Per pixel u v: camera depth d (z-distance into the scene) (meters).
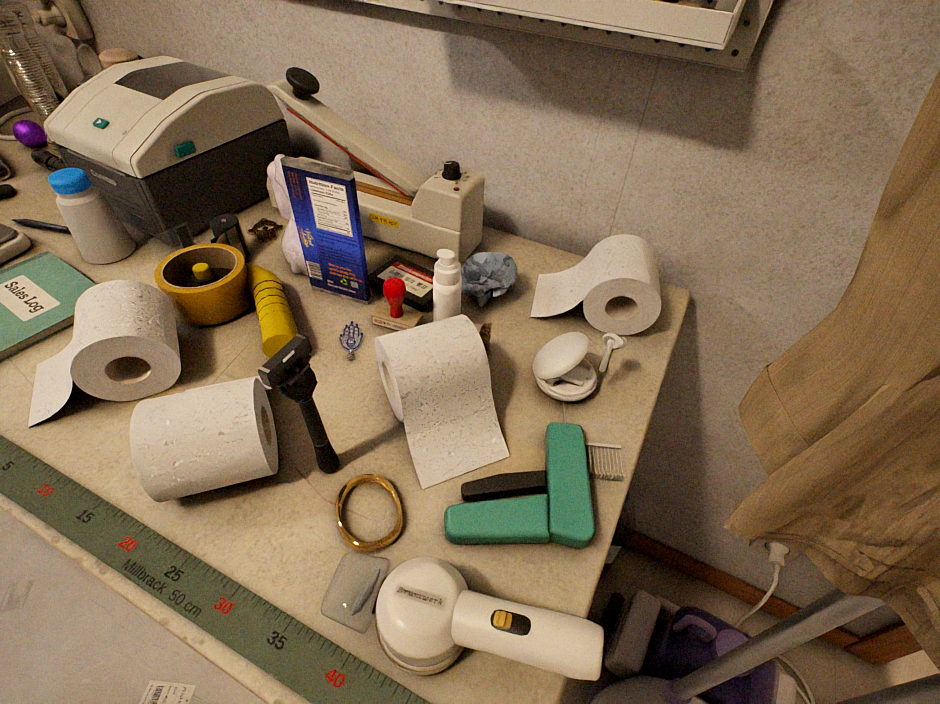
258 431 0.388
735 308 0.663
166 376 0.486
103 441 0.454
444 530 0.410
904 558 0.291
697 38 0.411
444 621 0.312
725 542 0.995
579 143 0.618
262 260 0.656
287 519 0.411
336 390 0.508
